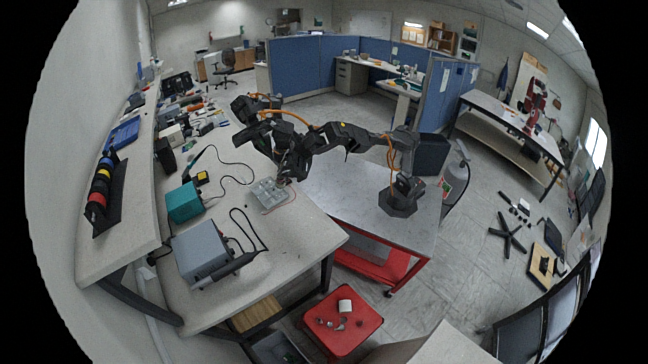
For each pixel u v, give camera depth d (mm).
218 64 4506
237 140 540
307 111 3235
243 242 683
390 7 5007
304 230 731
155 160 1055
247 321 902
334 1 6459
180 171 975
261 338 943
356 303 757
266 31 5912
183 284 531
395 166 2185
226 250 526
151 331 276
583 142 1407
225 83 4422
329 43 3286
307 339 957
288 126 472
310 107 3362
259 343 725
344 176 1117
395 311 1071
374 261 1122
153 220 248
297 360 844
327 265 851
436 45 4454
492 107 2142
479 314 917
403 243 796
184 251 506
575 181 1526
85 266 147
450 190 1249
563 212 1410
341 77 3696
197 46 4781
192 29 4335
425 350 382
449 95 2340
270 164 1019
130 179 315
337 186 1058
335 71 3758
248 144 1161
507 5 1386
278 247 675
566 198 1601
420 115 1960
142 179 316
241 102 572
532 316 570
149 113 596
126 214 248
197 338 491
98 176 240
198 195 741
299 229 734
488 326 814
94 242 189
